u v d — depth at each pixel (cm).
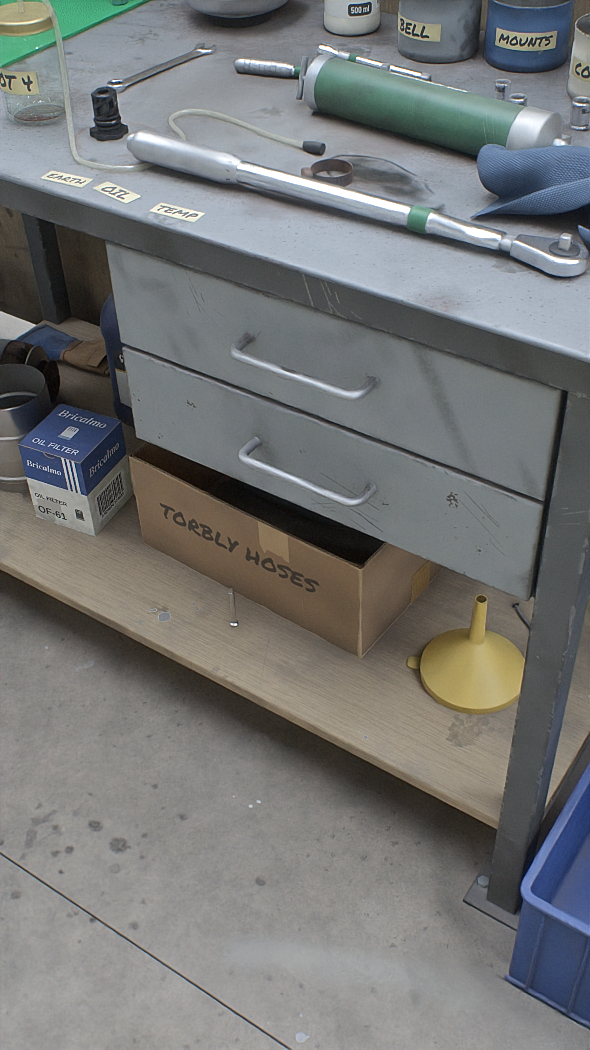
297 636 154.1
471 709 142.6
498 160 101.1
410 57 131.3
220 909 144.2
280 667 150.0
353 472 110.6
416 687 146.8
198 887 146.6
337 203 101.9
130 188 108.9
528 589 106.2
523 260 95.0
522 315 89.8
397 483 107.9
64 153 115.3
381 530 113.3
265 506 166.9
